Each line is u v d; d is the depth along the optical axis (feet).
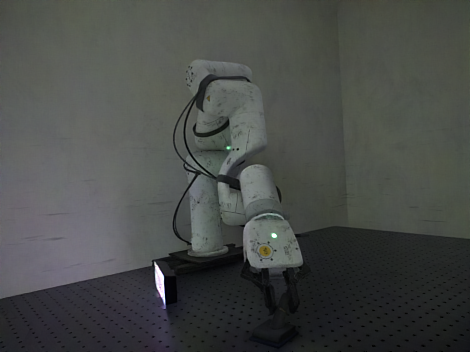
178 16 4.147
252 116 2.800
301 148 5.367
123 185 3.694
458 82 4.674
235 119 2.827
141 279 3.246
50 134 3.291
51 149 3.292
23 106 3.165
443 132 4.837
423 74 5.001
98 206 3.534
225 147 3.630
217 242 3.698
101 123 3.576
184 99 4.164
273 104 5.038
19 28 3.164
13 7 3.141
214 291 2.813
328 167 5.744
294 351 1.826
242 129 2.789
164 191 3.974
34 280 3.178
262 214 2.329
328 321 2.158
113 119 3.650
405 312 2.229
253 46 4.841
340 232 5.016
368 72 5.626
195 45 4.277
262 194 2.436
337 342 1.896
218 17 4.497
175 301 2.595
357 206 5.874
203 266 3.477
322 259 3.608
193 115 4.232
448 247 3.826
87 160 3.483
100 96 3.577
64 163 3.356
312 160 5.512
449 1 4.714
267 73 4.985
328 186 5.730
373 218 5.668
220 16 4.517
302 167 5.368
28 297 2.909
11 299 2.881
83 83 3.482
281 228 2.317
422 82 5.016
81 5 3.491
